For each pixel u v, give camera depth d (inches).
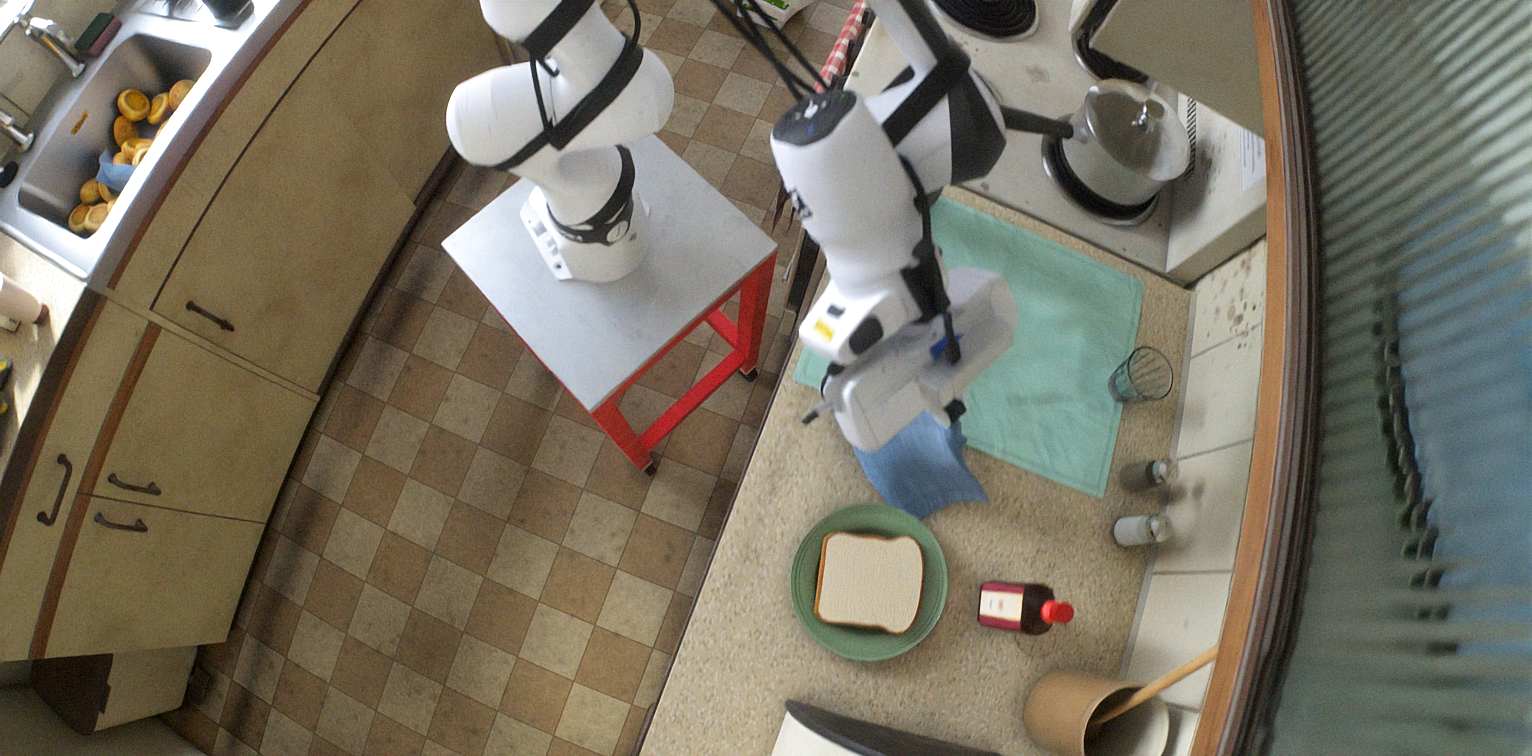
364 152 51.31
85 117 31.16
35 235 26.80
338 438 60.13
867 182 17.53
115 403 32.03
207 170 34.55
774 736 25.75
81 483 30.06
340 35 42.58
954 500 28.63
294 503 57.69
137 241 30.48
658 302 38.20
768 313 69.01
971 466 29.86
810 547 27.48
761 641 26.80
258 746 50.14
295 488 58.10
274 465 52.60
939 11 38.01
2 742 28.78
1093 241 34.85
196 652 50.42
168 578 40.40
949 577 28.38
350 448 60.05
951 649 27.52
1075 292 32.98
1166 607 27.00
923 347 21.28
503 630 57.51
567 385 36.29
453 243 37.77
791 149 17.41
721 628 26.76
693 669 26.16
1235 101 22.21
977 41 37.90
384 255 60.62
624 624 59.14
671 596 60.37
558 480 62.01
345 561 57.01
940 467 27.00
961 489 27.94
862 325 19.50
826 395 21.17
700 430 64.95
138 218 29.22
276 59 36.49
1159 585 28.24
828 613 26.38
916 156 19.85
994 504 29.50
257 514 51.50
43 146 28.51
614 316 37.68
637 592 60.10
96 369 29.79
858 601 26.66
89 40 29.75
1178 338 33.13
